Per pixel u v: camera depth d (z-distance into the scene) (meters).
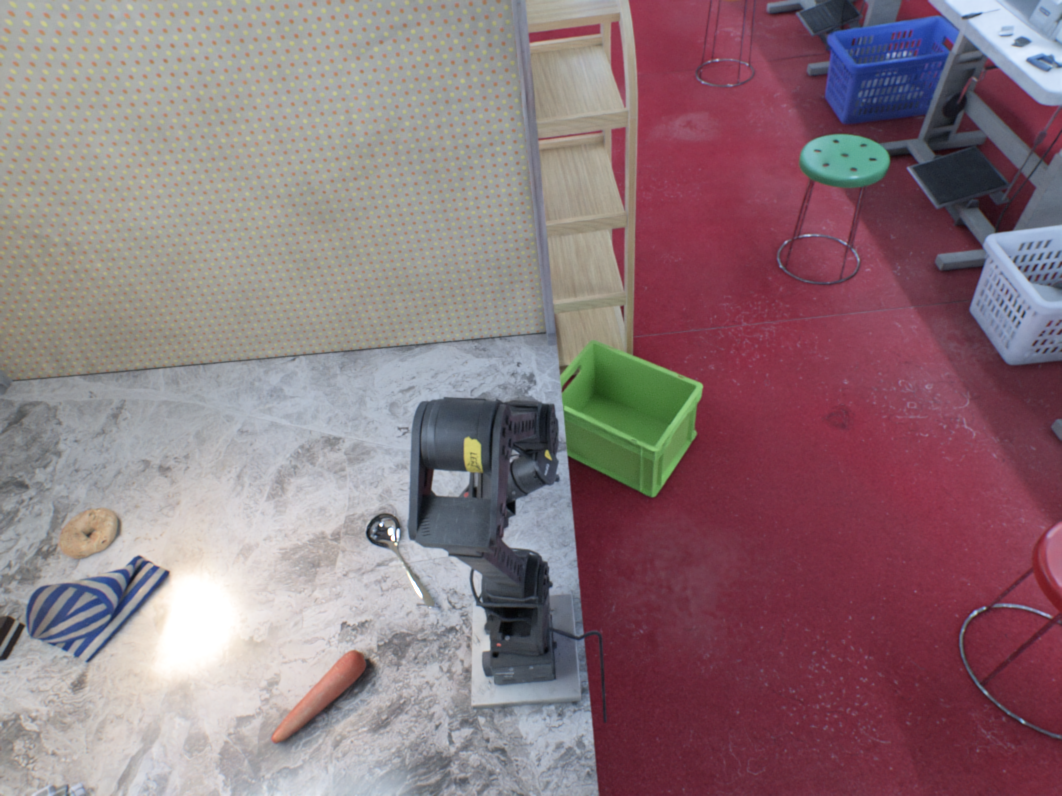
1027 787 1.699
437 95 1.171
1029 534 2.081
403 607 1.179
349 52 1.115
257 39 1.096
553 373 1.492
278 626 1.175
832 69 3.600
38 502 1.380
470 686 1.087
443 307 1.502
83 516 1.313
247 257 1.386
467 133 1.221
